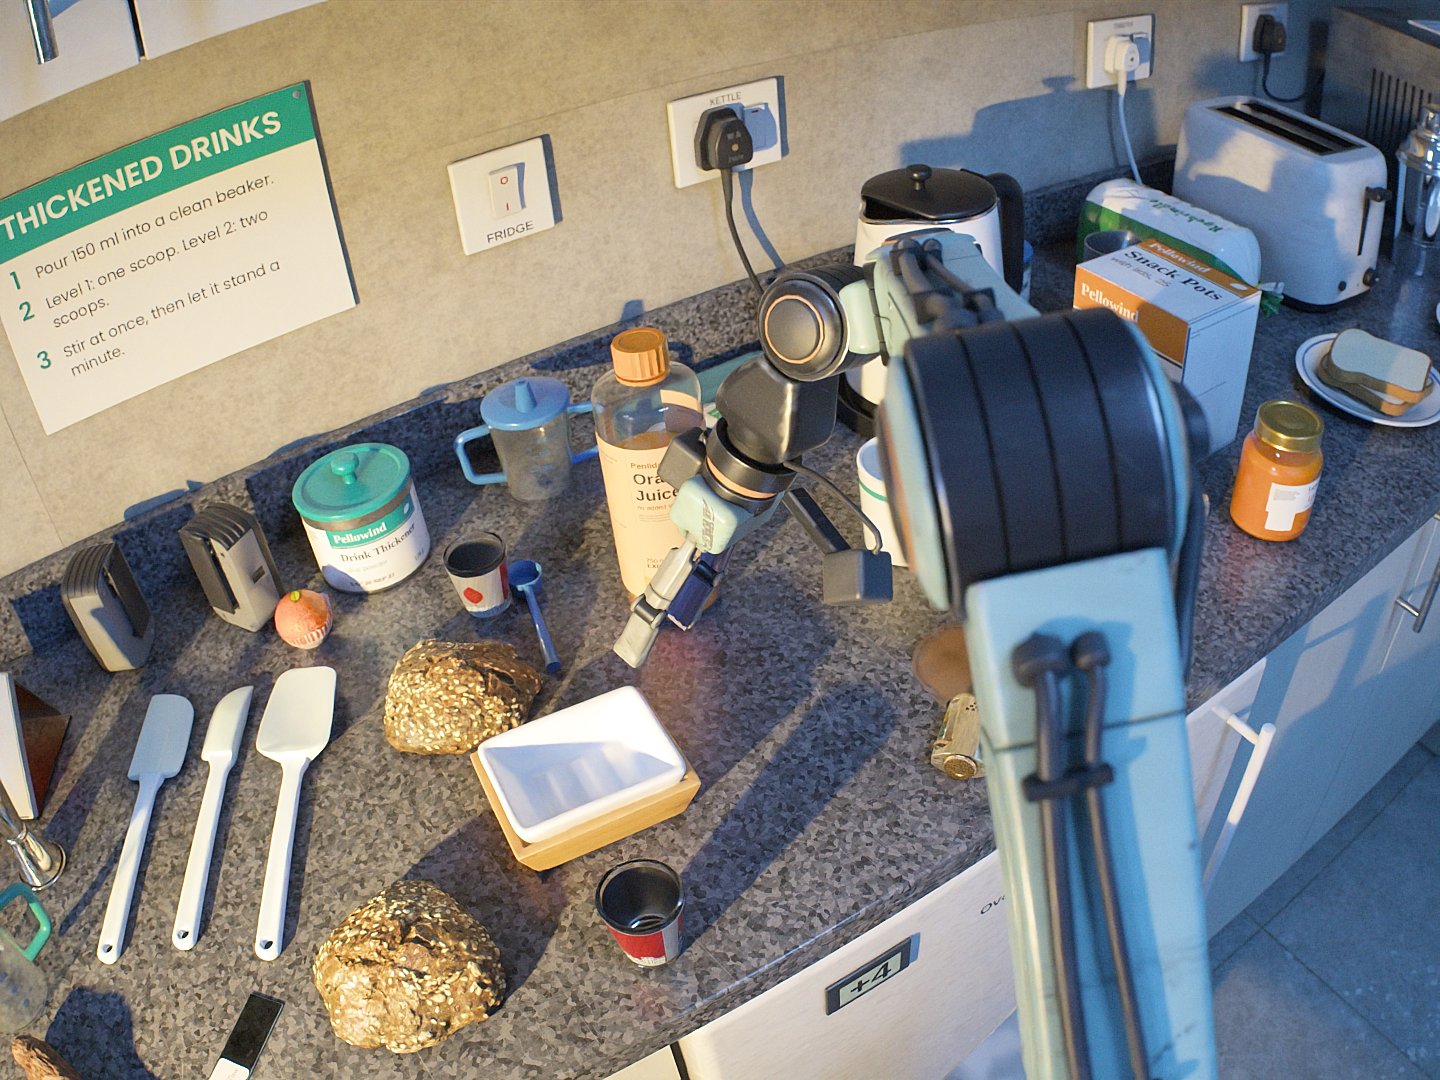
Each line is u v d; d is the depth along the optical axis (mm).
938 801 707
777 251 1150
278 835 697
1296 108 1530
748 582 887
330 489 883
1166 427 230
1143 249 965
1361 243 1142
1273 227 1167
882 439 252
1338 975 1435
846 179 1149
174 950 629
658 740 704
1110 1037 233
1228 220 1227
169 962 621
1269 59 1388
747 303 1139
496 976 603
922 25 1093
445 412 1010
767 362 502
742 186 1084
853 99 1099
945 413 235
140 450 870
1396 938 1463
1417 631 1094
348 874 682
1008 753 238
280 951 629
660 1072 709
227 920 650
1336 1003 1397
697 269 1108
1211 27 1332
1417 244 1241
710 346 1141
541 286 1021
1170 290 899
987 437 233
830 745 751
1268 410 849
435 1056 576
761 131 1045
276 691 796
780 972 631
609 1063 585
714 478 541
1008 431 232
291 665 842
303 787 742
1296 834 1390
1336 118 1456
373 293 930
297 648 857
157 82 723
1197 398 918
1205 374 907
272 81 779
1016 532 234
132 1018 584
